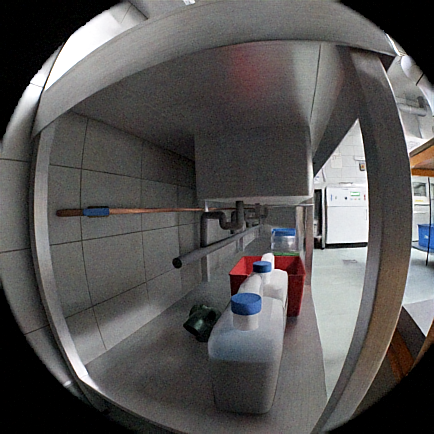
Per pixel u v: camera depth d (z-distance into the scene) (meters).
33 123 0.307
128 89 0.403
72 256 0.467
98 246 0.572
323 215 3.026
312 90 0.439
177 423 0.255
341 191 2.918
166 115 0.591
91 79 0.233
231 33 0.175
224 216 1.026
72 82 0.250
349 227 2.897
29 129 0.299
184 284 1.119
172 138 0.818
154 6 0.547
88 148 0.520
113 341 0.561
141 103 0.488
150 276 0.832
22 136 0.282
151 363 0.470
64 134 0.421
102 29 0.403
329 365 0.634
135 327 0.692
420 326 0.383
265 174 0.736
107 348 0.524
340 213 2.930
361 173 3.418
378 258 0.160
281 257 1.072
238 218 1.004
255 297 0.326
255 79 0.413
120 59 0.216
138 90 0.418
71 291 0.443
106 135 0.589
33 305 0.303
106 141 0.593
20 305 0.261
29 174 0.325
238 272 0.963
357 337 0.178
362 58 0.149
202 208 1.234
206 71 0.377
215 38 0.180
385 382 0.406
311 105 0.525
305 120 0.641
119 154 0.662
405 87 2.557
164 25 0.198
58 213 0.409
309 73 0.366
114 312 0.600
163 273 0.932
